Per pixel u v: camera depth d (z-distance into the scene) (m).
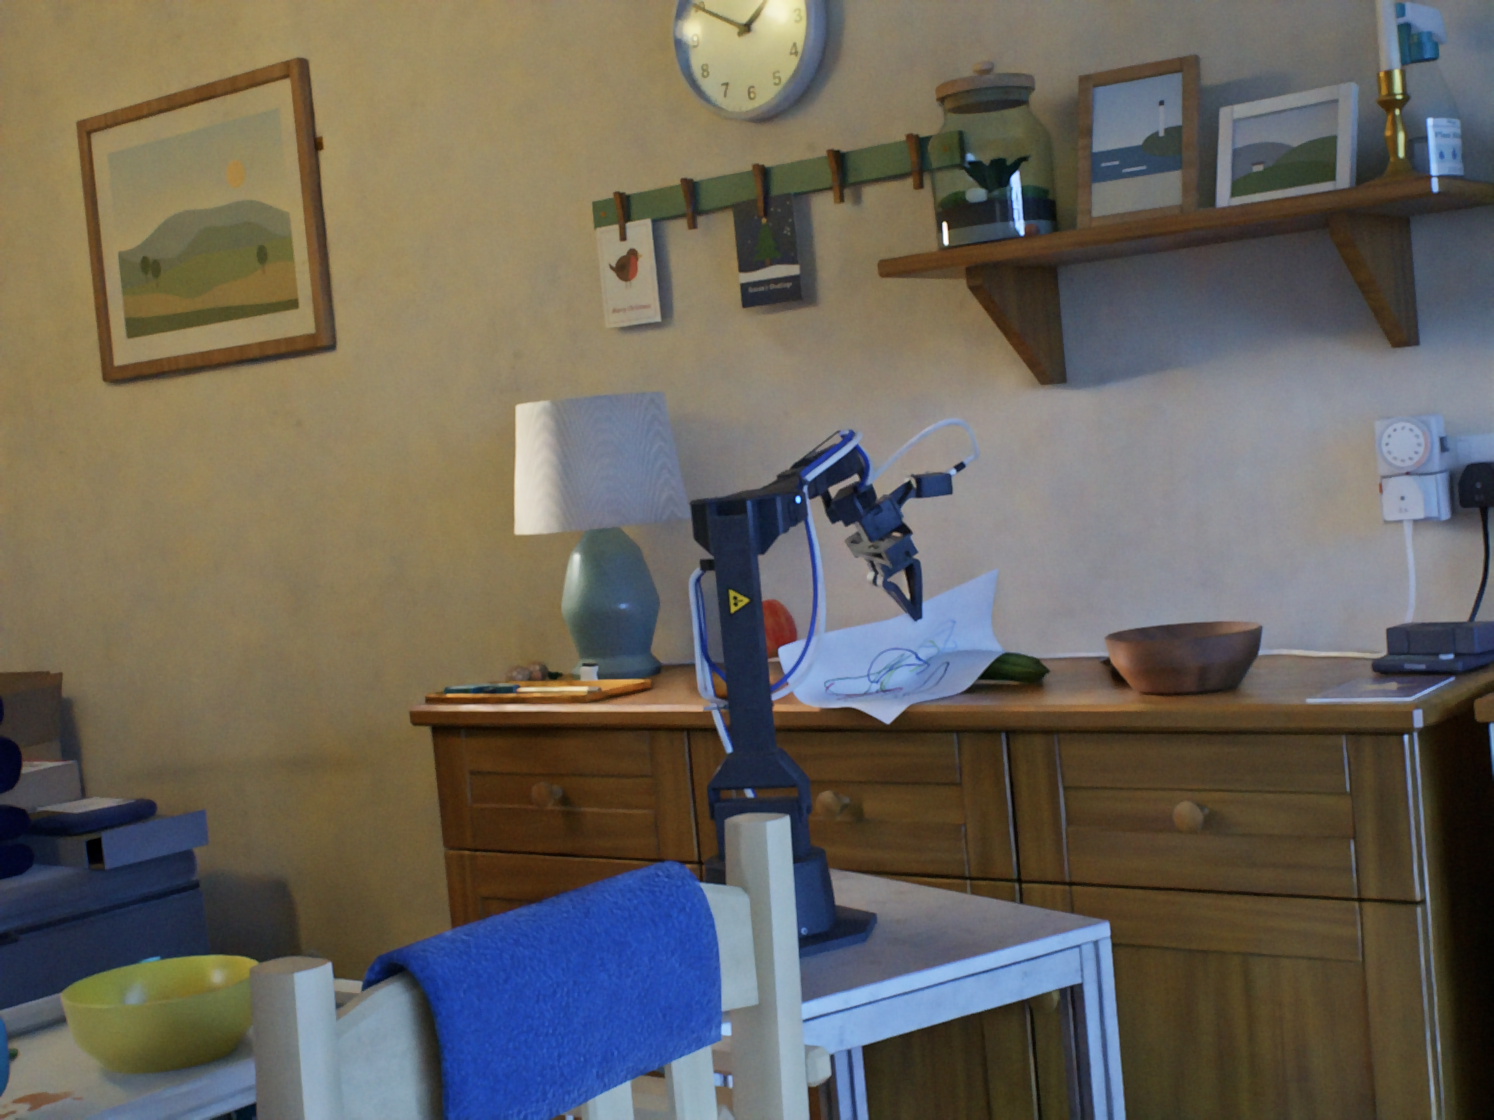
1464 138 2.389
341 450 3.574
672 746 2.640
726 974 1.139
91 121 3.867
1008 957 2.026
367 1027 0.939
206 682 3.852
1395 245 2.395
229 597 3.790
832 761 2.492
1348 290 2.489
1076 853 2.304
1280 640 2.582
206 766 3.876
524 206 3.269
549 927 1.022
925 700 2.419
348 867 3.663
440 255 3.389
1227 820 2.197
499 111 3.282
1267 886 2.171
